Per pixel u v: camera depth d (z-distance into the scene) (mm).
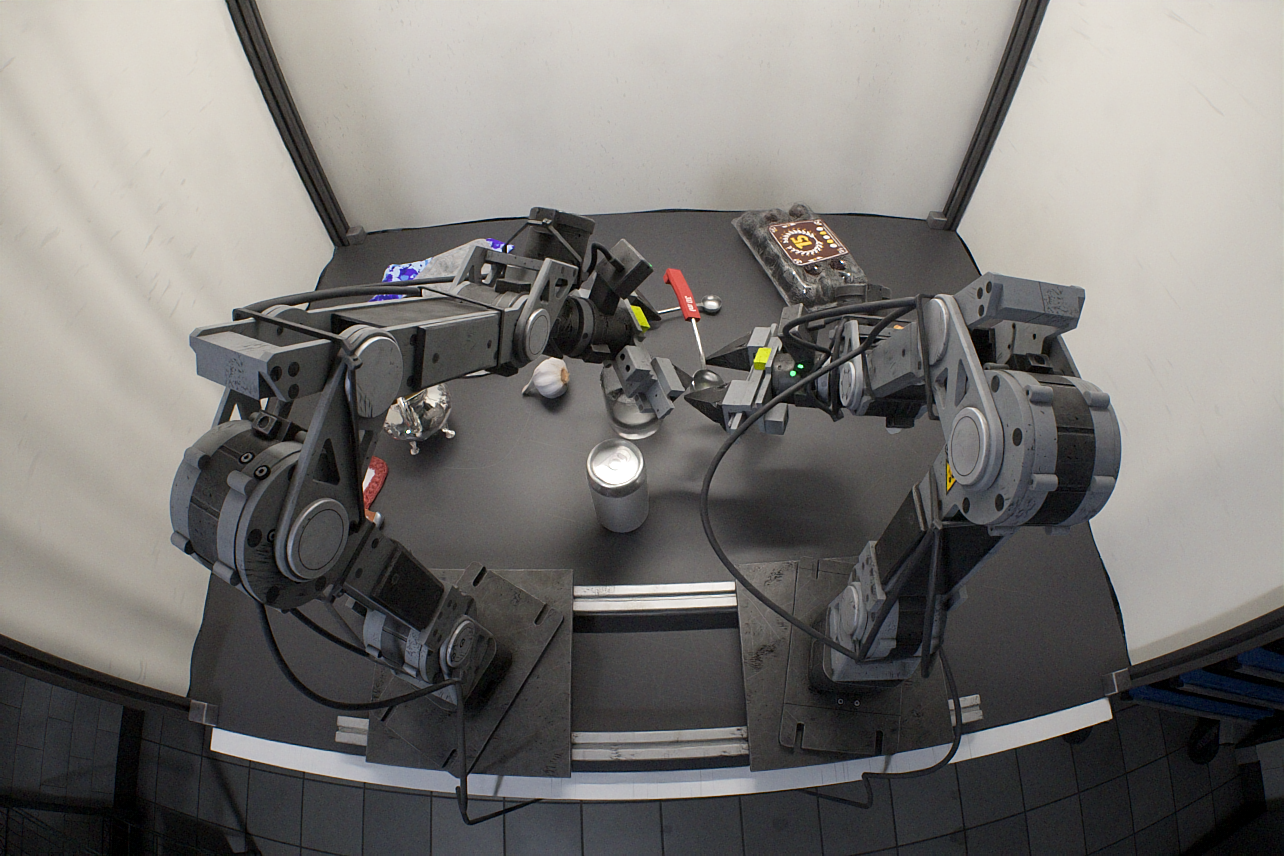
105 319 445
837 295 575
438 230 998
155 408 540
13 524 313
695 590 610
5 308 302
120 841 931
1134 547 585
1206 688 865
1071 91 614
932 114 831
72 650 366
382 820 1161
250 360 196
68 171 354
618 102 823
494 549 664
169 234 541
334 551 250
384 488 706
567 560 659
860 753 500
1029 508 240
